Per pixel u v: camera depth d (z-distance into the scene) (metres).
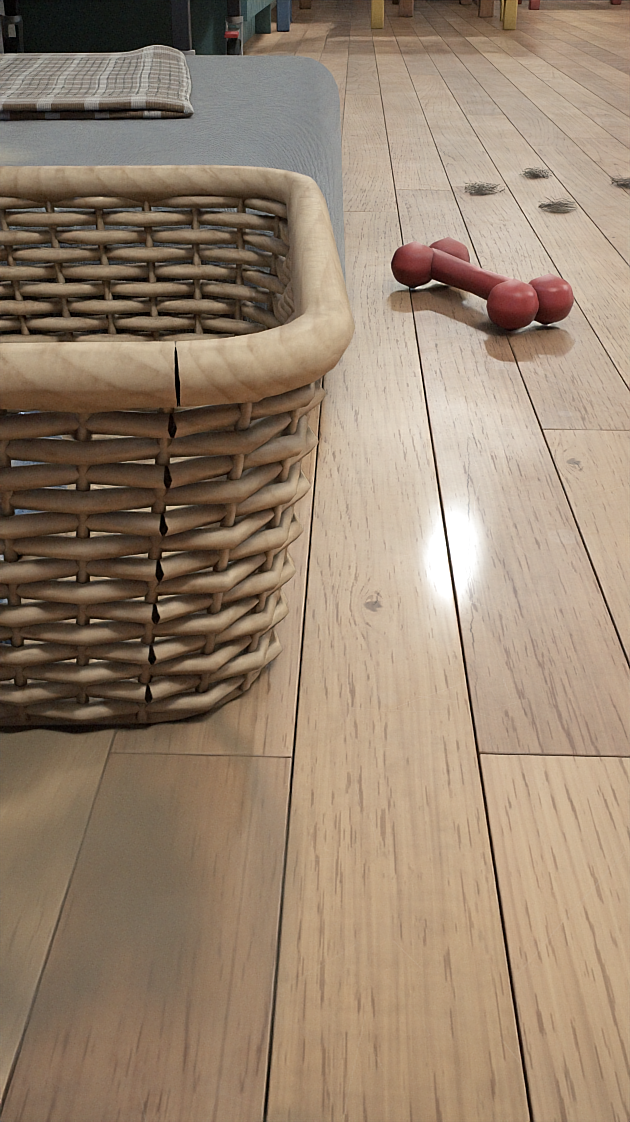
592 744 0.367
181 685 0.366
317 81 1.095
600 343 0.729
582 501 0.525
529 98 1.827
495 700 0.388
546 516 0.511
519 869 0.318
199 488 0.325
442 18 3.596
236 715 0.380
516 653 0.414
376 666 0.406
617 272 0.883
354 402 0.636
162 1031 0.271
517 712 0.382
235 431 0.317
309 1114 0.252
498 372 0.680
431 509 0.517
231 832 0.331
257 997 0.279
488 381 0.666
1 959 0.288
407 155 1.351
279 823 0.334
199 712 0.380
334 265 0.375
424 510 0.516
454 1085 0.258
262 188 0.517
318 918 0.302
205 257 0.539
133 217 0.530
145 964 0.287
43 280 0.575
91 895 0.308
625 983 0.283
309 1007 0.277
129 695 0.362
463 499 0.527
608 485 0.540
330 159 0.781
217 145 0.717
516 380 0.668
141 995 0.279
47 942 0.295
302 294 0.352
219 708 0.382
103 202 0.527
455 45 2.711
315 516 0.511
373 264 0.903
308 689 0.394
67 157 0.678
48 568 0.335
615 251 0.941
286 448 0.334
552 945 0.294
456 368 0.686
